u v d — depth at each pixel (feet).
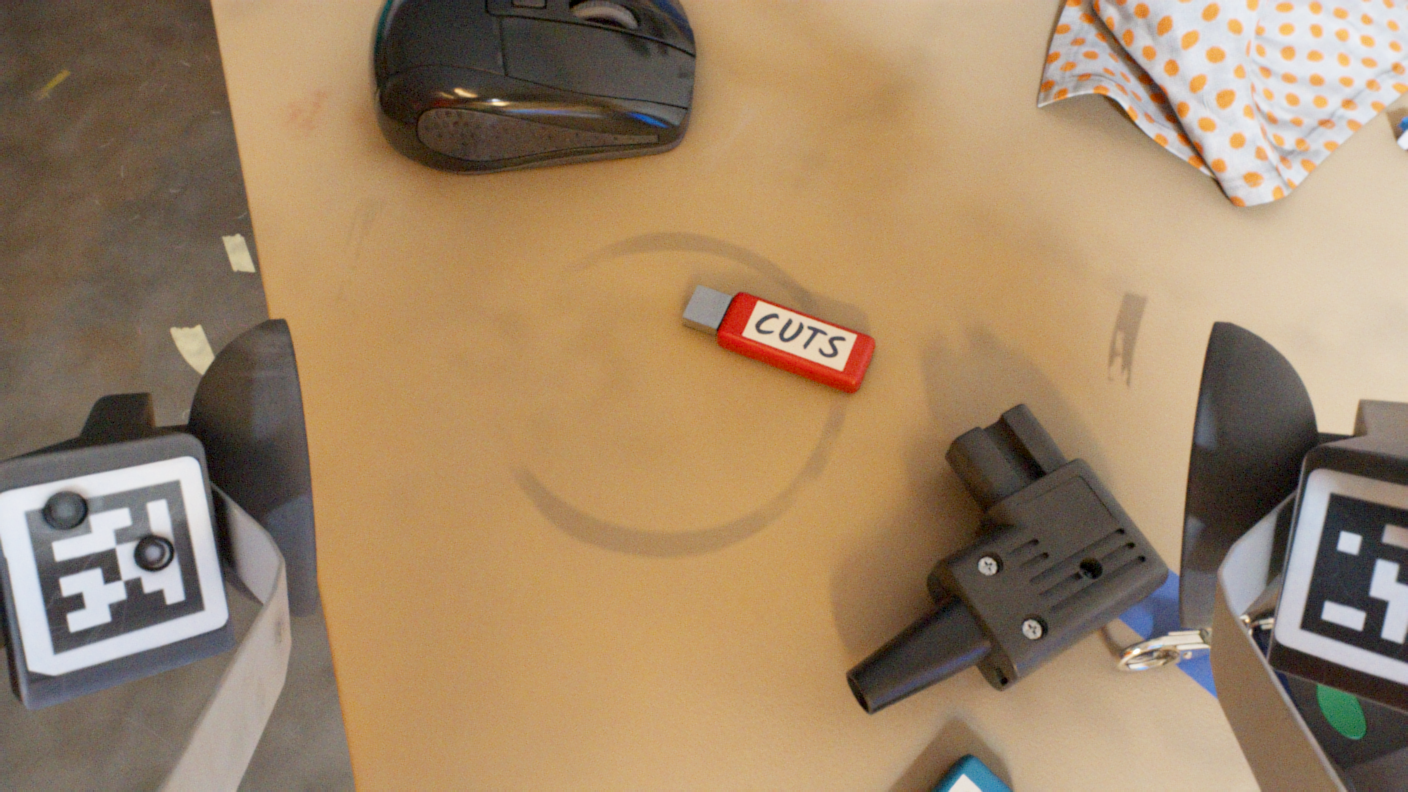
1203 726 0.825
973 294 1.013
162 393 3.721
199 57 4.473
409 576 0.886
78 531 0.326
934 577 0.843
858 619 0.866
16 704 3.223
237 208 4.099
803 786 0.806
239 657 0.238
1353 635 0.327
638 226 1.054
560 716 0.832
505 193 1.074
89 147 4.247
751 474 0.927
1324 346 0.983
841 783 0.807
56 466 0.323
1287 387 0.403
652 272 1.028
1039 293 1.013
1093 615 0.792
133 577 0.336
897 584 0.880
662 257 1.036
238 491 0.401
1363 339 0.987
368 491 0.923
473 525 0.907
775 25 1.181
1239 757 0.814
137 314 3.876
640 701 0.837
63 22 4.575
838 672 0.847
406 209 1.065
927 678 0.789
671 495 0.919
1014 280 1.020
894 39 1.170
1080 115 1.117
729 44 1.168
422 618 0.870
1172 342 0.987
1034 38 1.169
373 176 1.086
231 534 0.363
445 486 0.924
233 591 3.384
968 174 1.081
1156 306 1.005
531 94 1.014
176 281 3.942
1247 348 0.410
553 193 1.074
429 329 0.999
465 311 1.008
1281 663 0.342
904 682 0.785
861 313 1.004
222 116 4.319
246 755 0.241
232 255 3.995
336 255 1.040
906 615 0.868
